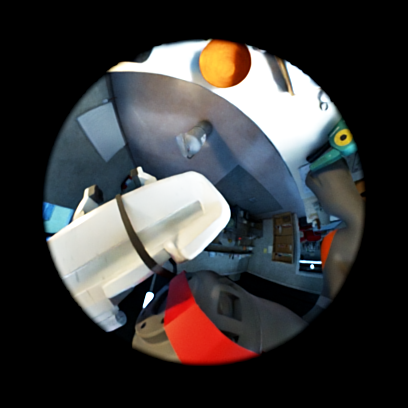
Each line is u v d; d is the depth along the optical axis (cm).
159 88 35.9
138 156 149.2
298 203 148.1
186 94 45.4
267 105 10.5
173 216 5.8
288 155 20.5
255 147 87.2
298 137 13.0
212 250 239.7
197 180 8.4
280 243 205.9
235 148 99.8
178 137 40.0
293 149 17.4
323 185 13.4
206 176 176.4
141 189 5.6
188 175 8.4
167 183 6.9
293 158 20.2
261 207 234.2
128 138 100.5
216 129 81.6
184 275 5.7
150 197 5.6
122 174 143.5
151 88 33.8
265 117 13.8
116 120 53.7
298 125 10.1
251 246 287.4
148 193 5.7
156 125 82.4
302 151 15.8
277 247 209.5
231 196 226.2
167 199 6.1
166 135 99.0
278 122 13.1
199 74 7.2
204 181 8.4
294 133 12.9
